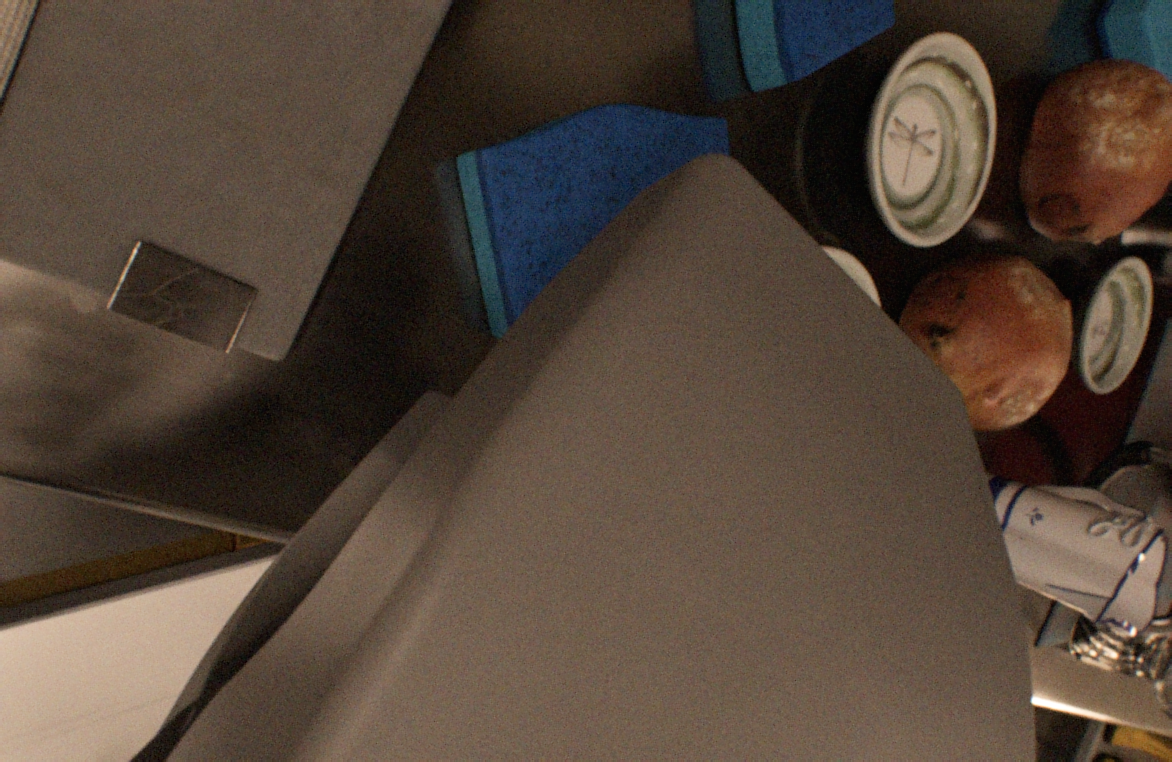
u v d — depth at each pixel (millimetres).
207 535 274
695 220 66
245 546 262
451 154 207
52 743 226
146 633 234
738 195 75
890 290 336
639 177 213
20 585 240
